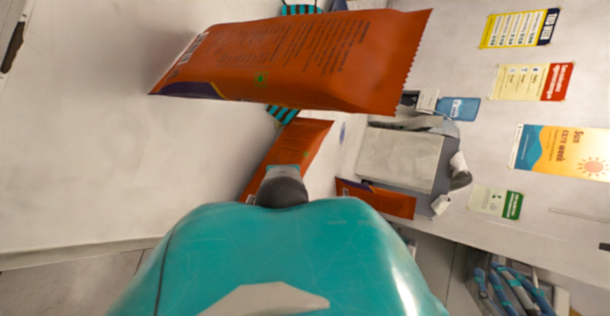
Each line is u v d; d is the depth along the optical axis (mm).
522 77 2916
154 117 217
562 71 2794
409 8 3628
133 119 204
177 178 247
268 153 348
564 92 2752
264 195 65
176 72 186
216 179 290
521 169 2756
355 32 138
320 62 132
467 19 3278
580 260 988
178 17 221
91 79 179
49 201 174
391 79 127
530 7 3032
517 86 2917
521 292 453
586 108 2664
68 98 172
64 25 165
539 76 2858
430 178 710
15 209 163
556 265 1009
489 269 1100
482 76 3077
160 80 214
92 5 174
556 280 2512
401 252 52
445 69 3262
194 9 232
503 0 3159
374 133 807
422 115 747
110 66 187
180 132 240
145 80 207
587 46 2763
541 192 2662
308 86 130
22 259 187
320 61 133
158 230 242
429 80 3316
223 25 196
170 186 242
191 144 252
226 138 291
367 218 55
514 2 3107
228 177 306
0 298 873
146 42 203
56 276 972
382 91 124
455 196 2942
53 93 166
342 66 129
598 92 2656
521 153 2782
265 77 143
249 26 179
